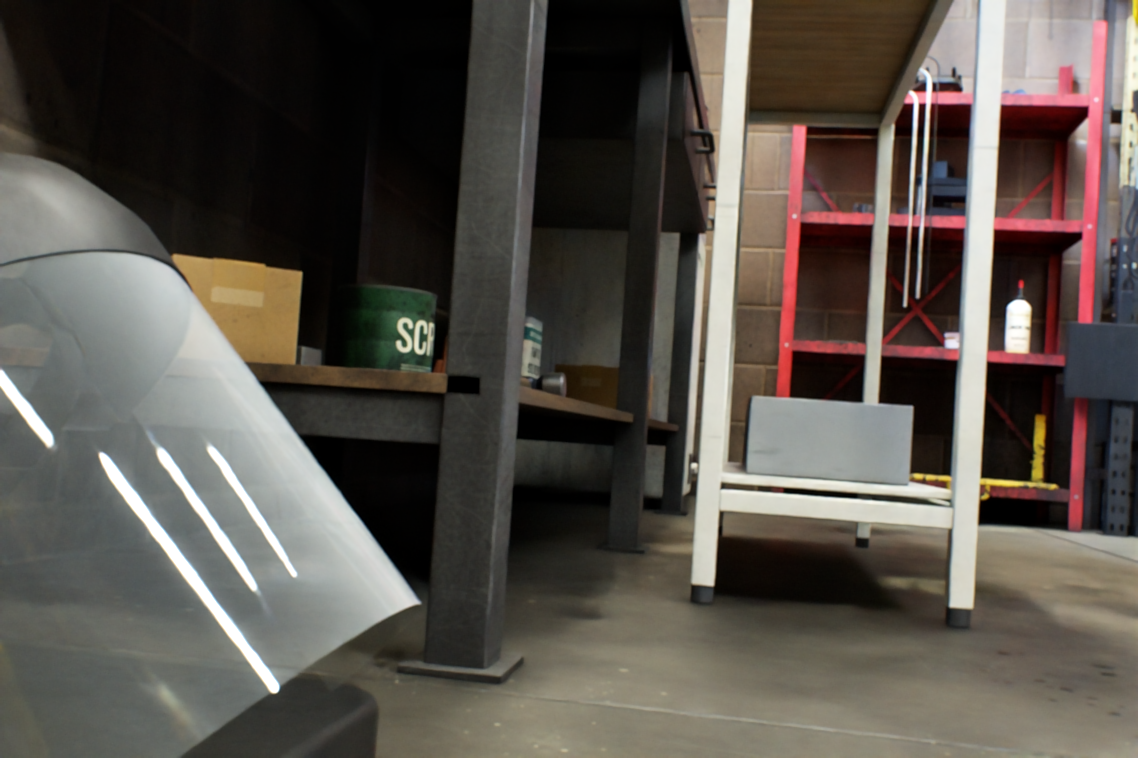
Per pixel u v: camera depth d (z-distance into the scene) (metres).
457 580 0.846
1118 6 3.746
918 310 3.786
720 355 1.316
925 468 3.773
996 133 1.282
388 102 2.311
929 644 1.131
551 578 1.433
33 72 1.214
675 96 1.993
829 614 1.290
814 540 2.331
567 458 2.995
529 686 0.821
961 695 0.896
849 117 2.273
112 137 1.365
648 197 1.870
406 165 2.446
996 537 2.827
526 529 2.112
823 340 3.855
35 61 1.216
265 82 1.757
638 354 1.859
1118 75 3.734
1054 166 3.731
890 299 3.826
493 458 0.847
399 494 2.537
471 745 0.659
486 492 0.846
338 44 2.035
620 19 1.900
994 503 3.730
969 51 3.822
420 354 1.737
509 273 0.852
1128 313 3.238
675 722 0.746
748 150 3.935
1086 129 3.745
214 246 1.630
